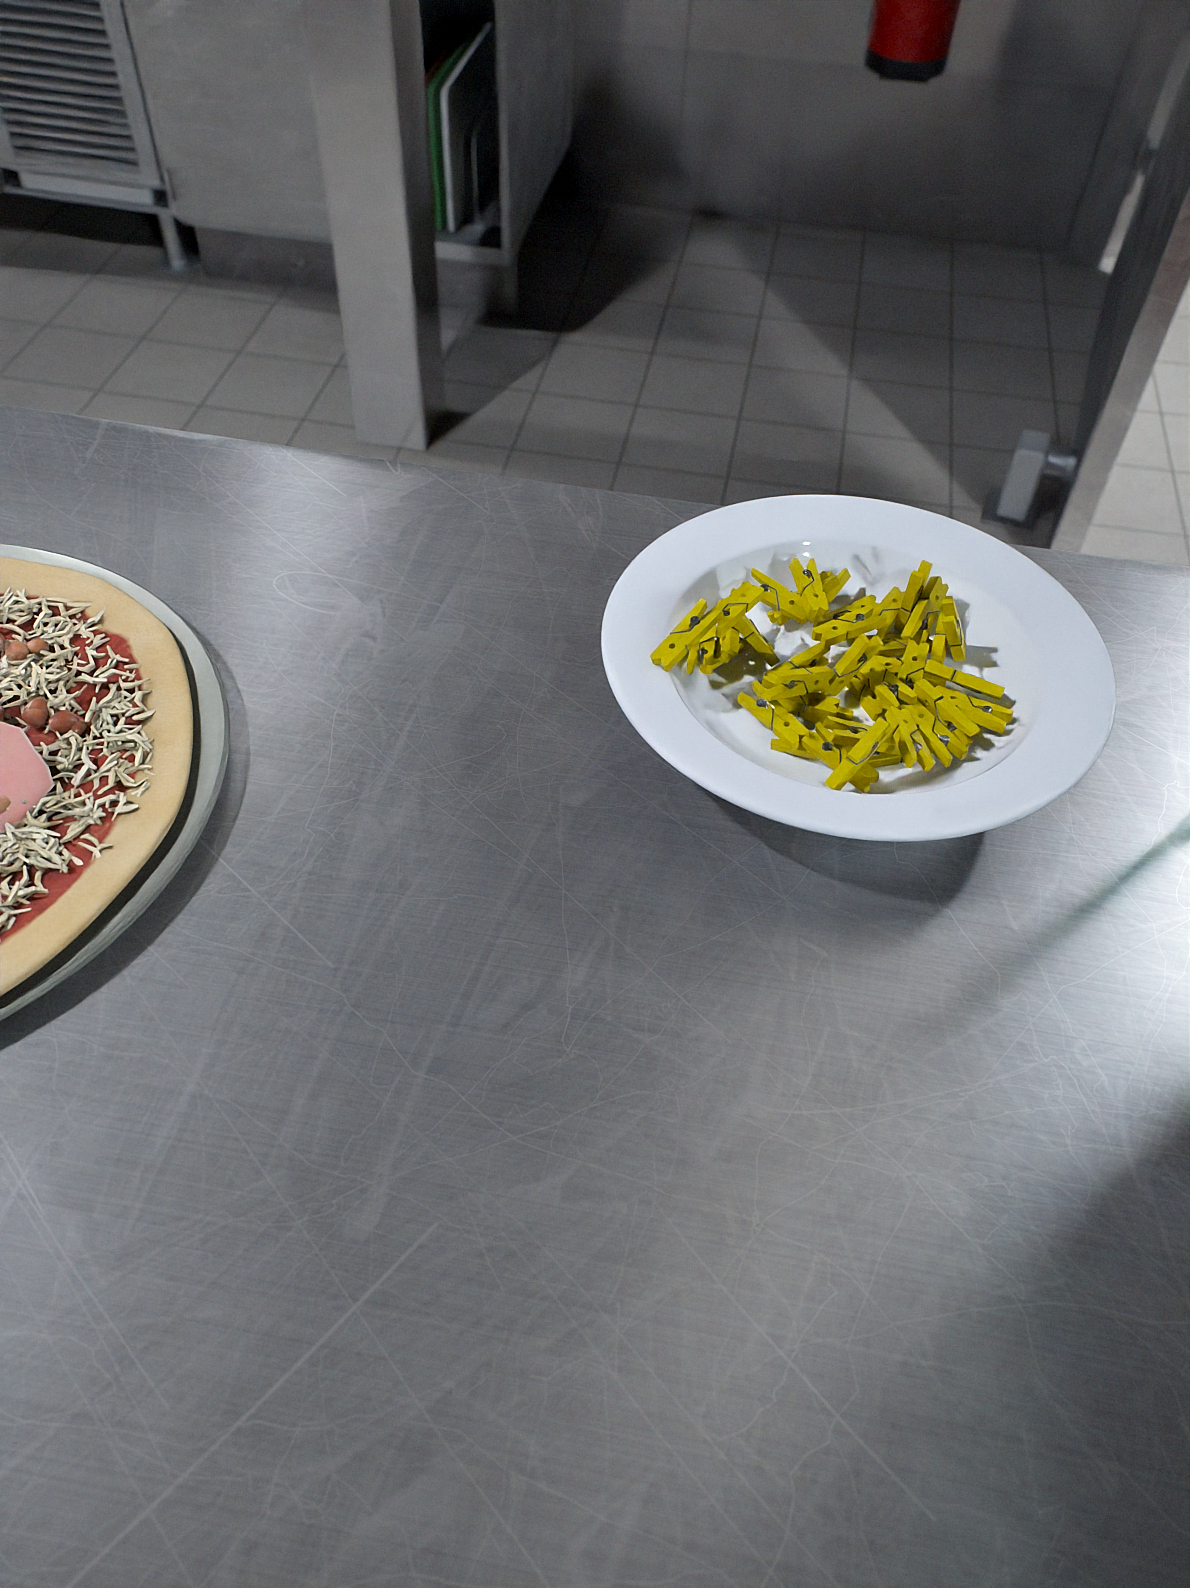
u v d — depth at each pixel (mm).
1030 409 2471
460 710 562
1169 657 601
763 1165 423
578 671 582
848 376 2534
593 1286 394
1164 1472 366
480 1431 366
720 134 2863
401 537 644
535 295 2714
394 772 536
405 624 599
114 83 2394
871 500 617
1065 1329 391
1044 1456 367
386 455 2300
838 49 2701
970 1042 457
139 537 636
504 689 572
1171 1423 375
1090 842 522
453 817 520
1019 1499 360
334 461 687
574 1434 366
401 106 1894
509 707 564
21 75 2428
